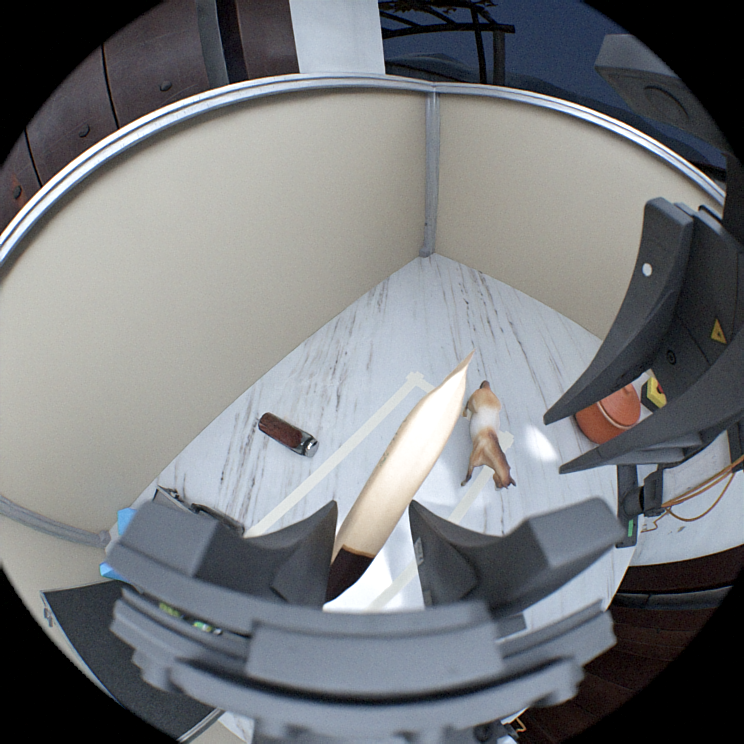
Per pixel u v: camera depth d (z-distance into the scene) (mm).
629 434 66
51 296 156
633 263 393
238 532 359
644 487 270
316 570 80
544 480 411
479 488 424
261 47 182
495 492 415
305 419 537
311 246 518
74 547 216
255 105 241
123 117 120
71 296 188
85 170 107
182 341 397
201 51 115
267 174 347
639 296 63
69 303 189
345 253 607
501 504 400
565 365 558
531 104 309
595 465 92
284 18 142
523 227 581
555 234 524
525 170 459
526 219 558
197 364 448
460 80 3768
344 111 350
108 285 238
